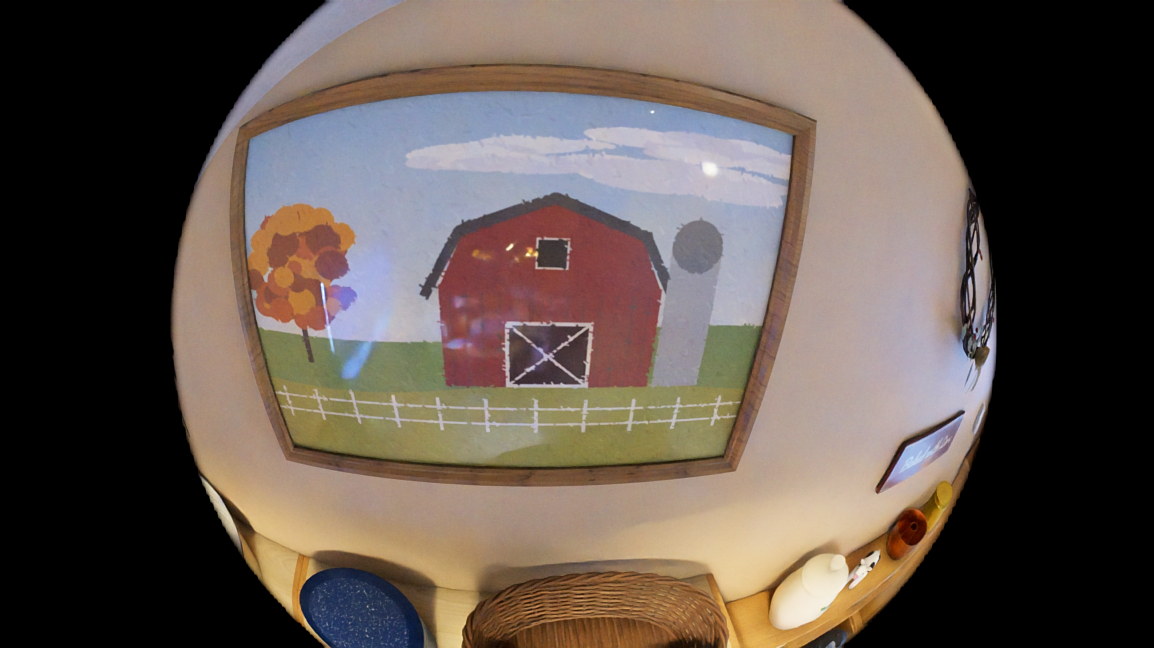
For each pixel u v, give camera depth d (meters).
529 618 0.482
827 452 0.499
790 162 0.310
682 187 0.312
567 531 0.484
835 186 0.335
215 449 0.377
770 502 0.525
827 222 0.351
